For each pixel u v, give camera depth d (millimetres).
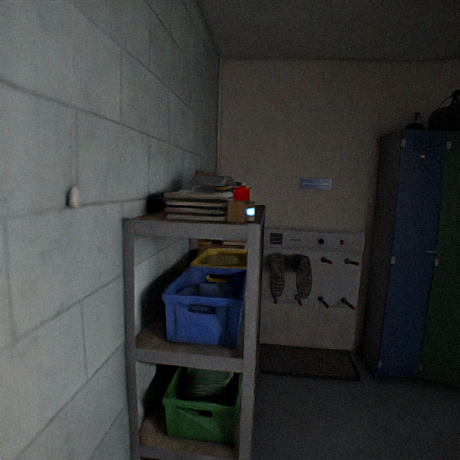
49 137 639
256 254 941
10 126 533
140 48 1046
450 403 2099
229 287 1215
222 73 2611
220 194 1118
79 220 763
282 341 2844
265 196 2695
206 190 1330
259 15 1855
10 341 554
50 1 617
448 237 2103
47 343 657
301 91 2547
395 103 2461
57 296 690
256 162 2668
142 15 1039
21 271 579
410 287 2196
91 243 821
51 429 676
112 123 897
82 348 794
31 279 607
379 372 2305
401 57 2354
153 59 1167
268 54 2467
